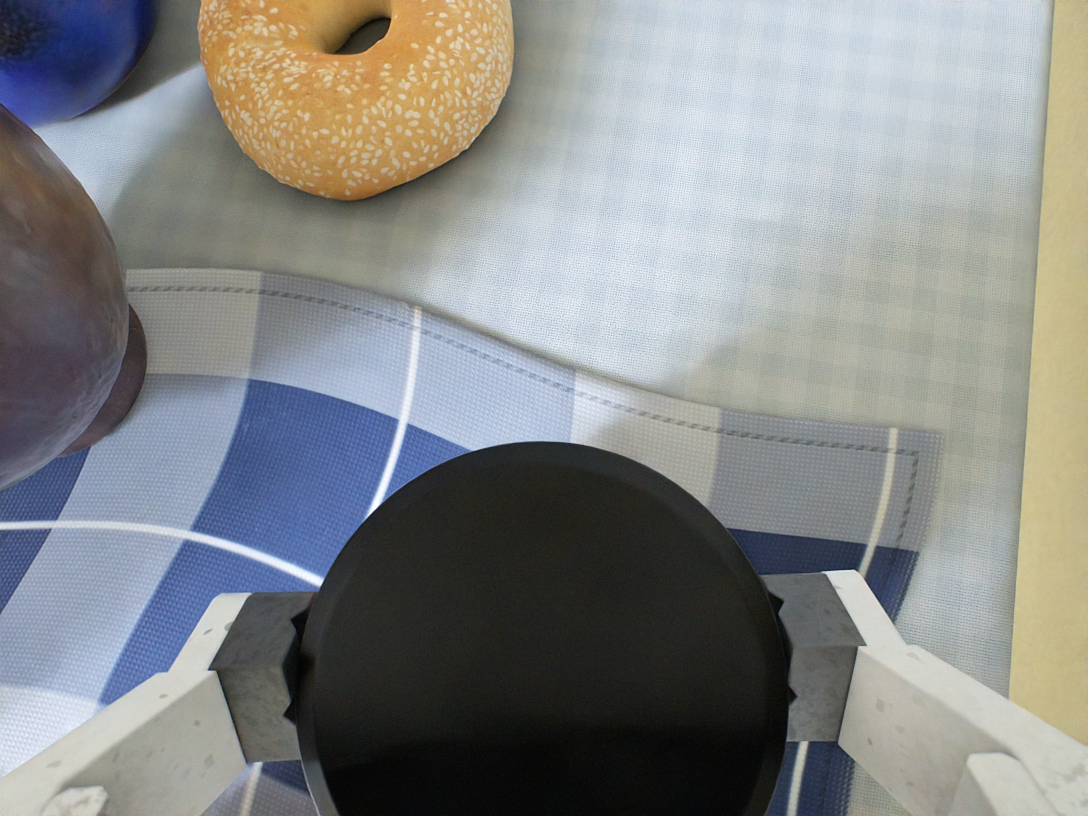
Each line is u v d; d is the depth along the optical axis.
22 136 0.128
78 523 0.178
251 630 0.096
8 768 0.168
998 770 0.072
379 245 0.190
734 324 0.182
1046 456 0.225
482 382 0.180
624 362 0.181
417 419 0.178
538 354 0.181
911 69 0.193
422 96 0.170
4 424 0.122
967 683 0.083
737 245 0.186
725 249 0.186
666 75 0.196
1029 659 0.216
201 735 0.090
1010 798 0.069
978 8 0.196
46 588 0.175
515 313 0.185
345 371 0.182
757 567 0.169
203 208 0.195
